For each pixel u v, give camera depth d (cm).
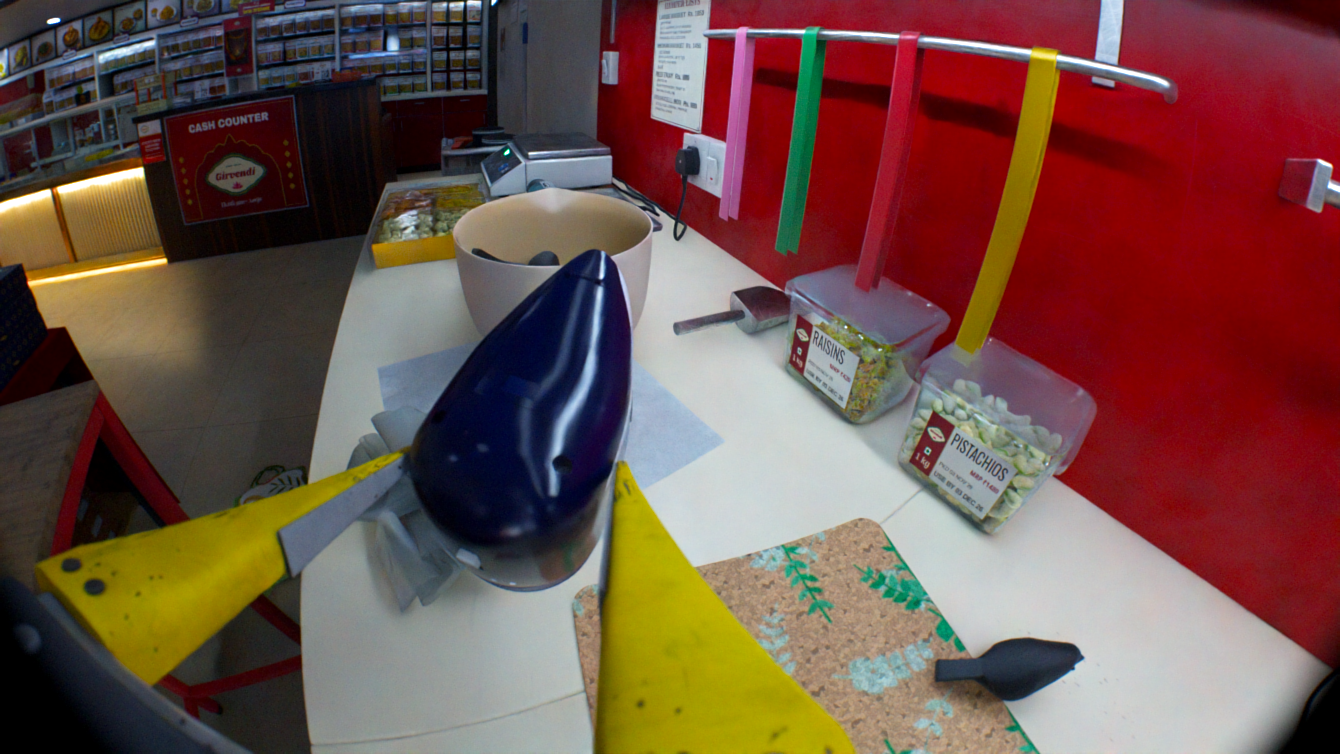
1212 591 12.7
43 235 108.4
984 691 14.5
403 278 59.5
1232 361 16.9
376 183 263.7
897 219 47.1
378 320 48.9
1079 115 28.0
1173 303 21.9
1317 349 10.0
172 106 165.8
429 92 410.1
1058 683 13.1
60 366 32.8
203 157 186.0
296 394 127.9
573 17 146.6
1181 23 18.4
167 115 160.3
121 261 163.3
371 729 10.7
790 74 58.8
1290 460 10.4
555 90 176.0
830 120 53.9
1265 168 14.4
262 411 114.3
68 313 102.5
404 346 45.2
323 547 6.8
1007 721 11.9
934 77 40.3
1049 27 28.7
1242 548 11.9
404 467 11.7
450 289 58.5
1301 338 11.5
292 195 231.7
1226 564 12.7
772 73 61.9
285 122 215.1
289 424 113.8
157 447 77.3
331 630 15.5
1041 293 32.9
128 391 89.2
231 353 135.4
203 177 189.4
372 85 239.3
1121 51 23.6
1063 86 28.8
